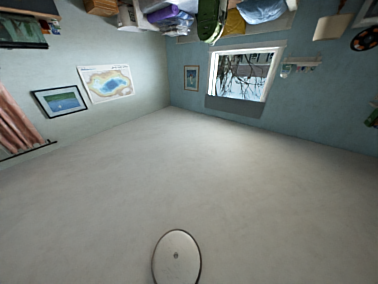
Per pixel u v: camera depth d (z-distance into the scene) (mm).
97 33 1990
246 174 1493
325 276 788
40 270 856
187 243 892
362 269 808
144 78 2872
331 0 1375
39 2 1292
